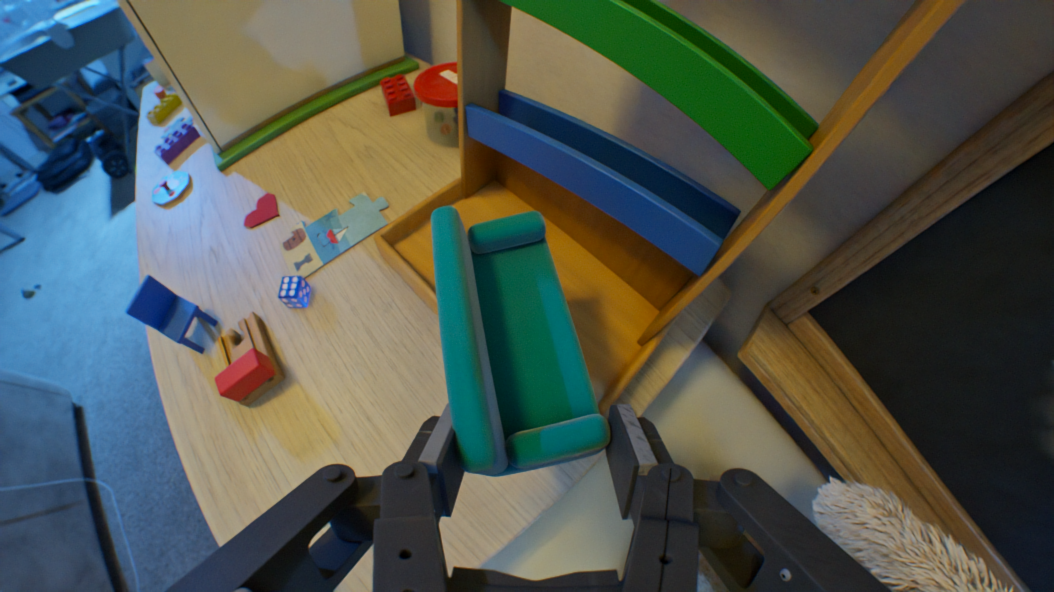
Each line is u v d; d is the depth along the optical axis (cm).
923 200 11.4
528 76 33.5
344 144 32.2
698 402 31.1
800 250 21.9
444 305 12.1
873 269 16.5
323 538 7.0
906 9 8.2
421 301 24.8
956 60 7.7
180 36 18.0
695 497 7.0
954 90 8.4
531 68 32.3
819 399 22.1
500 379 13.6
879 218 14.4
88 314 90.4
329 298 24.2
